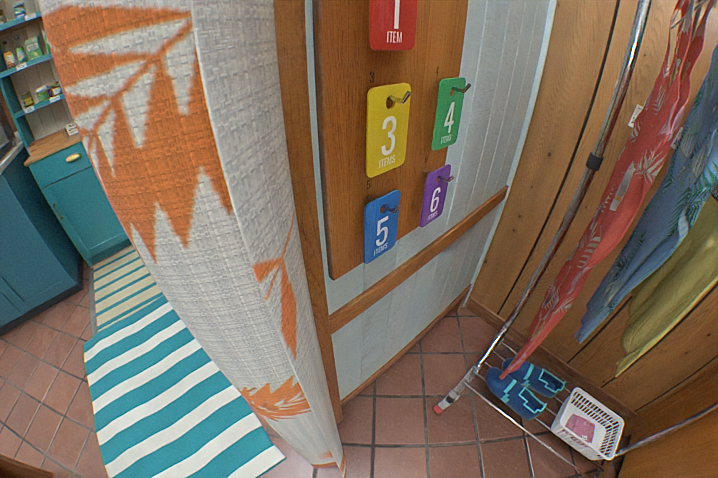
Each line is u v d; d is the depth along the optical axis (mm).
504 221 1049
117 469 684
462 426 949
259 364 233
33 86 975
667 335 653
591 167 490
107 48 76
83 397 879
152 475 710
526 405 867
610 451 620
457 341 1255
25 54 806
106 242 1520
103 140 98
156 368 1056
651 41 437
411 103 386
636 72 504
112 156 104
